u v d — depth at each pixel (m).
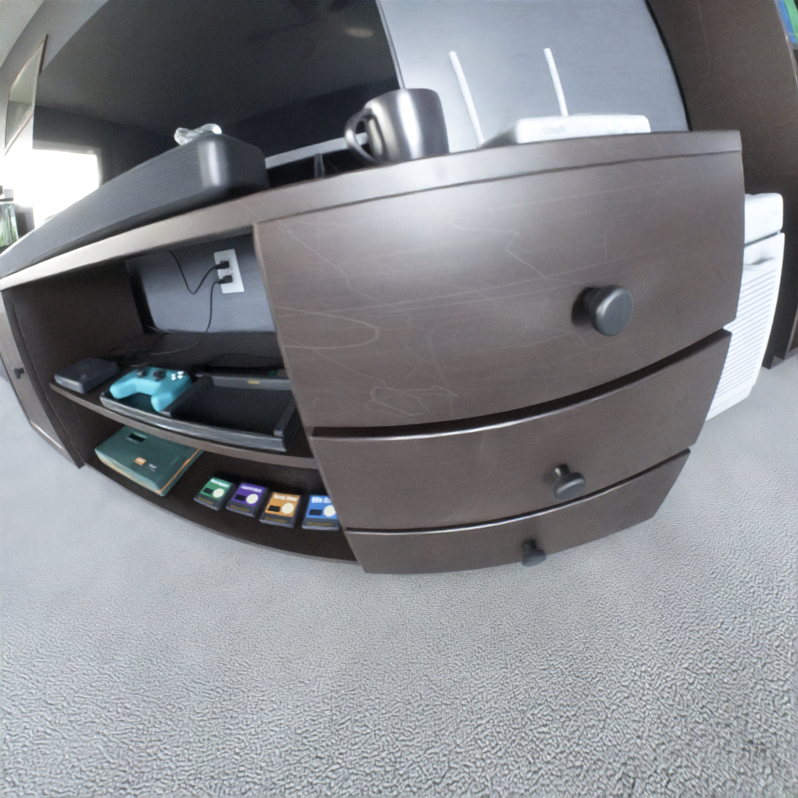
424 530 0.183
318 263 0.165
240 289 0.688
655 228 0.116
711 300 0.103
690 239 0.107
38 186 0.539
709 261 0.103
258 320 0.695
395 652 0.111
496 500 0.161
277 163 0.374
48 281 0.444
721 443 0.149
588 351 0.136
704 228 0.102
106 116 0.439
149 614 0.131
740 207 0.087
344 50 0.335
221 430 0.255
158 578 0.195
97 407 0.320
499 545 0.167
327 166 0.392
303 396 0.180
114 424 0.513
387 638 0.130
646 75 0.398
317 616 0.169
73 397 0.345
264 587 0.216
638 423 0.127
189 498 0.347
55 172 0.505
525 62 0.485
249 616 0.163
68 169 0.488
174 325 0.766
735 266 0.093
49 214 0.530
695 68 0.288
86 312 0.537
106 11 0.420
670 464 0.117
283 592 0.209
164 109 0.404
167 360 0.509
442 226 0.148
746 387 0.166
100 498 0.334
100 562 0.186
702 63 0.262
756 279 0.159
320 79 0.347
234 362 0.479
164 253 0.737
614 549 0.134
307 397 0.179
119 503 0.338
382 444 0.173
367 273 0.159
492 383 0.152
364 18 0.323
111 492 0.363
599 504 0.139
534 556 0.136
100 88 0.438
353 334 0.166
